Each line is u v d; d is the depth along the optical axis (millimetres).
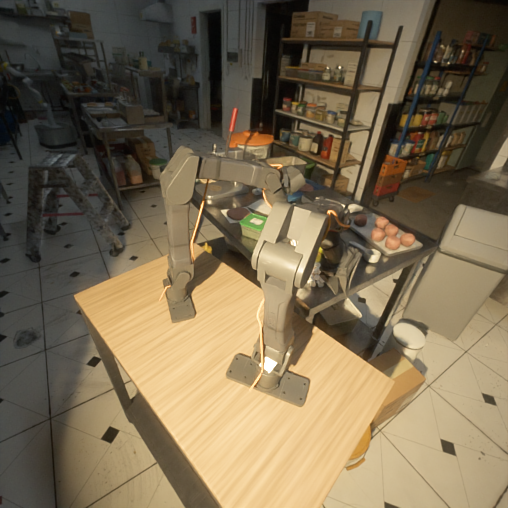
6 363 1590
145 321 831
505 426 1475
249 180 757
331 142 3153
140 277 986
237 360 734
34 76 5851
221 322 846
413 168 4173
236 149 1439
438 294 1804
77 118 4261
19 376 1534
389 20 2629
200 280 993
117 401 1456
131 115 2701
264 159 1718
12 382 1505
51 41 6098
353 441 603
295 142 3583
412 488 1235
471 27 3777
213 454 568
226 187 1521
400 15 2544
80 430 1339
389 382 719
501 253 1541
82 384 1517
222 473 544
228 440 590
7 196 3046
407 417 1478
